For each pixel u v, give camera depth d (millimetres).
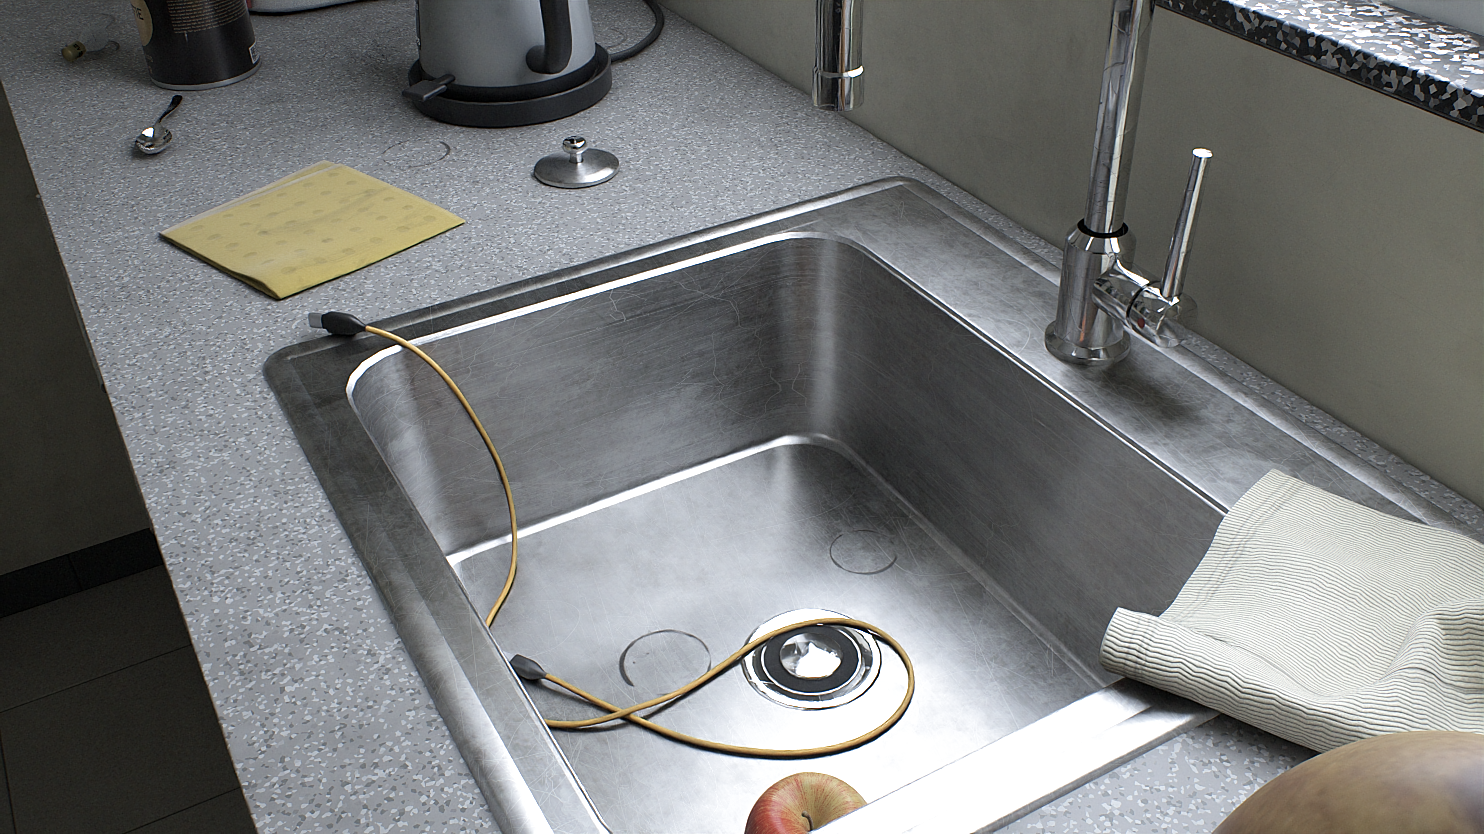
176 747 1826
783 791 727
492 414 956
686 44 1342
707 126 1180
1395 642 650
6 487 1943
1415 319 744
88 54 1362
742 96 1232
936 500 987
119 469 2014
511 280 970
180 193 1098
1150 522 794
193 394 862
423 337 907
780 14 1237
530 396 965
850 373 1047
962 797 589
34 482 1960
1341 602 667
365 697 648
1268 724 604
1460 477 749
